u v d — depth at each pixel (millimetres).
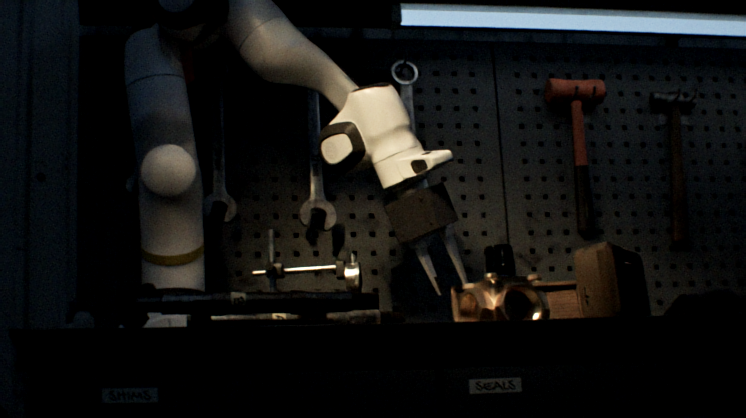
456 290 2349
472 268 2654
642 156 2788
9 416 2470
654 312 2701
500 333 1881
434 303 2621
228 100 2653
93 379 1765
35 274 2551
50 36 2684
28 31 2658
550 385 1880
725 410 1919
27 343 1755
